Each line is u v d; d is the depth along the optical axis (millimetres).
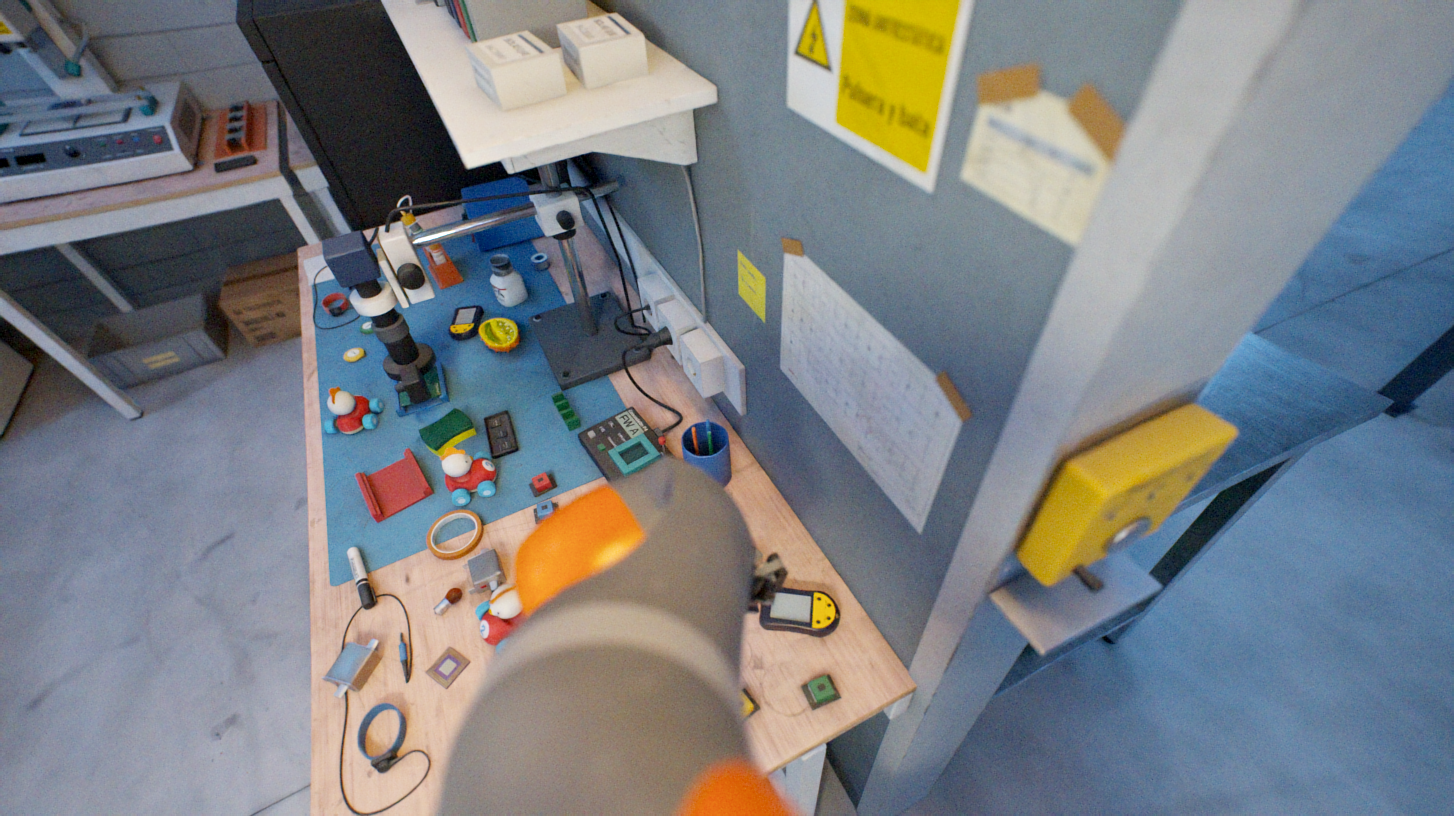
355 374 1390
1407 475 1908
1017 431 488
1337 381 1026
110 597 1967
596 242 1699
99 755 1654
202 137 2421
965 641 705
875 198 547
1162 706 1520
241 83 2599
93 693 1766
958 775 1447
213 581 1971
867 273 599
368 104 1681
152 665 1802
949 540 641
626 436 1157
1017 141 397
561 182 1332
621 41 742
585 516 444
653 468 473
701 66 760
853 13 488
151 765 1622
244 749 1622
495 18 832
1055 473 488
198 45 2486
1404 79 332
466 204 1731
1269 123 308
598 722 216
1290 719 1493
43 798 1604
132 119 2204
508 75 713
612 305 1458
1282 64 284
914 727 908
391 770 828
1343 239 2686
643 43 753
